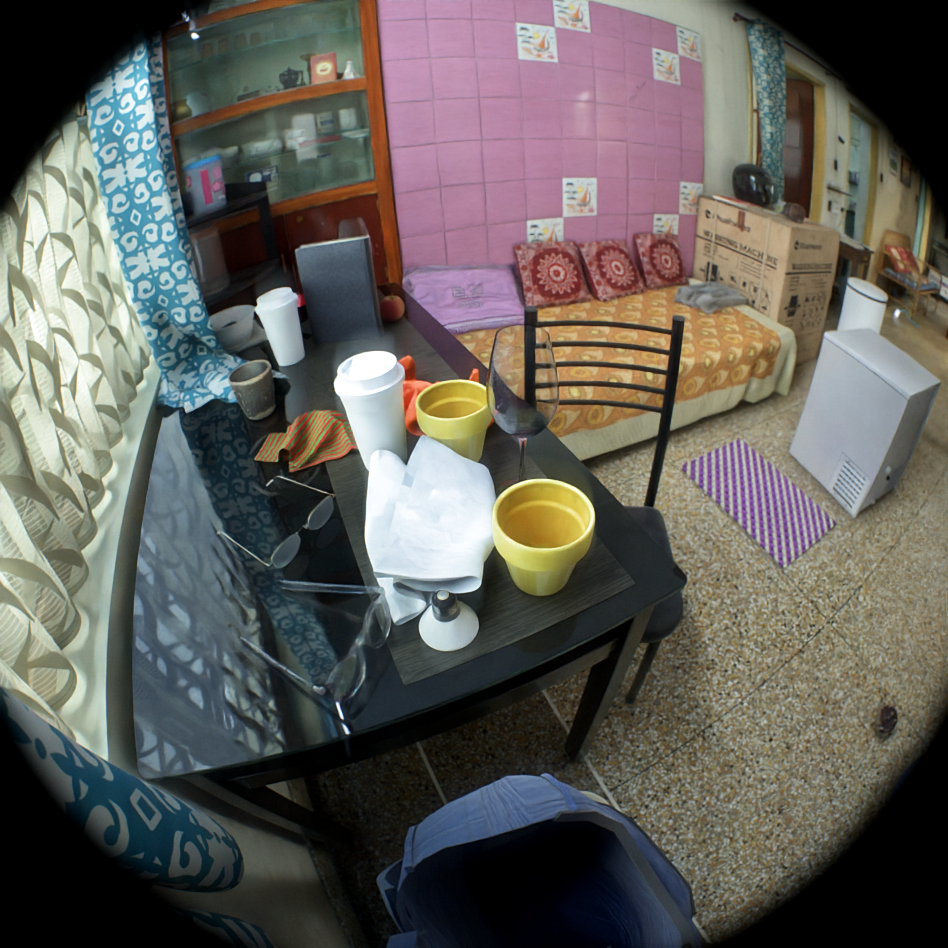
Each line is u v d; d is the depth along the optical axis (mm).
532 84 1591
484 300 2022
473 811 239
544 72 1566
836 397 1462
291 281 1736
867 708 903
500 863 456
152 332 844
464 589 467
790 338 1952
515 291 2080
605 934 351
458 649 475
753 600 1291
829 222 2858
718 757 937
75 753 156
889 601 1158
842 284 2177
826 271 2074
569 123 1765
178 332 906
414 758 1033
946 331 3243
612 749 1011
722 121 2007
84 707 368
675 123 1914
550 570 462
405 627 499
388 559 491
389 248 1825
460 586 484
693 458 1828
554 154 1843
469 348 1847
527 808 234
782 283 1969
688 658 1181
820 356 1494
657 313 2071
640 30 1509
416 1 1185
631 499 1680
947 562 1196
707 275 2456
